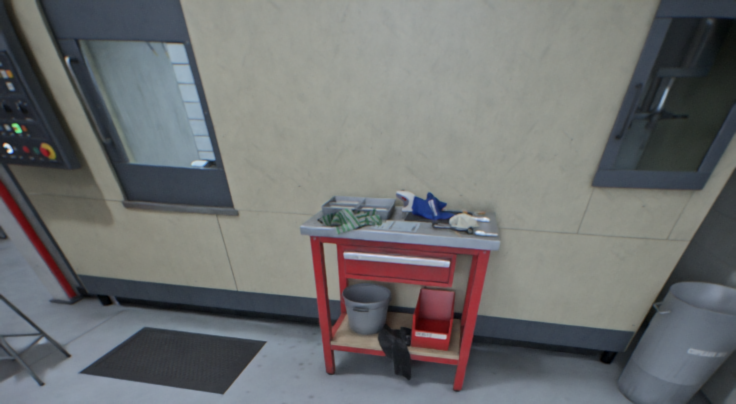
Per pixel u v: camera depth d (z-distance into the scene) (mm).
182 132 2729
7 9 1664
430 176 1779
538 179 1701
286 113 1718
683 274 2430
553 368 2267
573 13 1347
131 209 2203
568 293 2036
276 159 1860
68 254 2524
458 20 1412
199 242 2264
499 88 1515
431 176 1778
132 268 2497
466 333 1802
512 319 2208
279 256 2226
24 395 1986
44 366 2195
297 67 1598
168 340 2422
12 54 1675
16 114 1830
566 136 1577
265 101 1703
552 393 2075
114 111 2730
